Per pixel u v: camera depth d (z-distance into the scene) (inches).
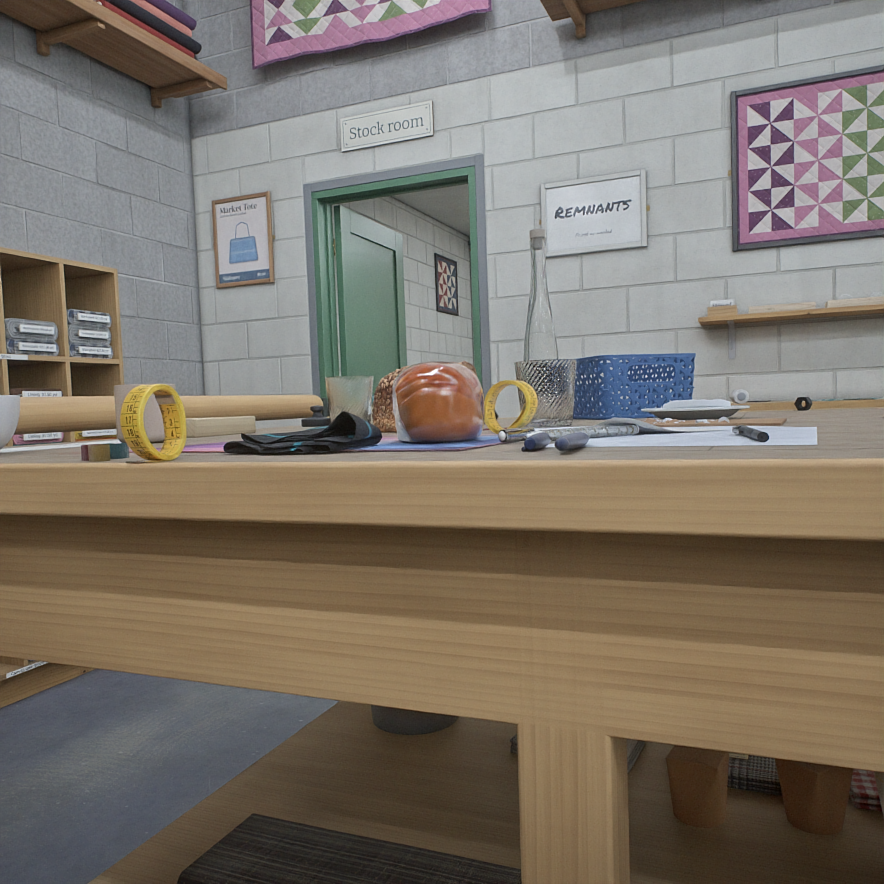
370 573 24.09
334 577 24.60
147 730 90.85
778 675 19.70
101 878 47.41
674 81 128.67
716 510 17.83
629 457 19.79
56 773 80.71
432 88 145.26
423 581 23.40
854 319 121.04
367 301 174.03
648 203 131.64
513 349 142.65
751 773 55.09
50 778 79.64
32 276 109.20
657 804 53.63
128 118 151.12
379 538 23.88
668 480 18.19
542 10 136.22
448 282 301.34
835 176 120.18
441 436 28.36
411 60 146.39
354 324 166.86
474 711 23.05
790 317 121.16
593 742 21.70
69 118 138.25
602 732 21.58
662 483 18.25
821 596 19.19
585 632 21.57
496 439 30.39
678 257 130.38
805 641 19.40
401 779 58.56
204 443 38.73
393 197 258.43
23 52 129.79
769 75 123.15
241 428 52.77
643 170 130.86
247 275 163.52
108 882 46.98
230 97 162.60
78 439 110.59
